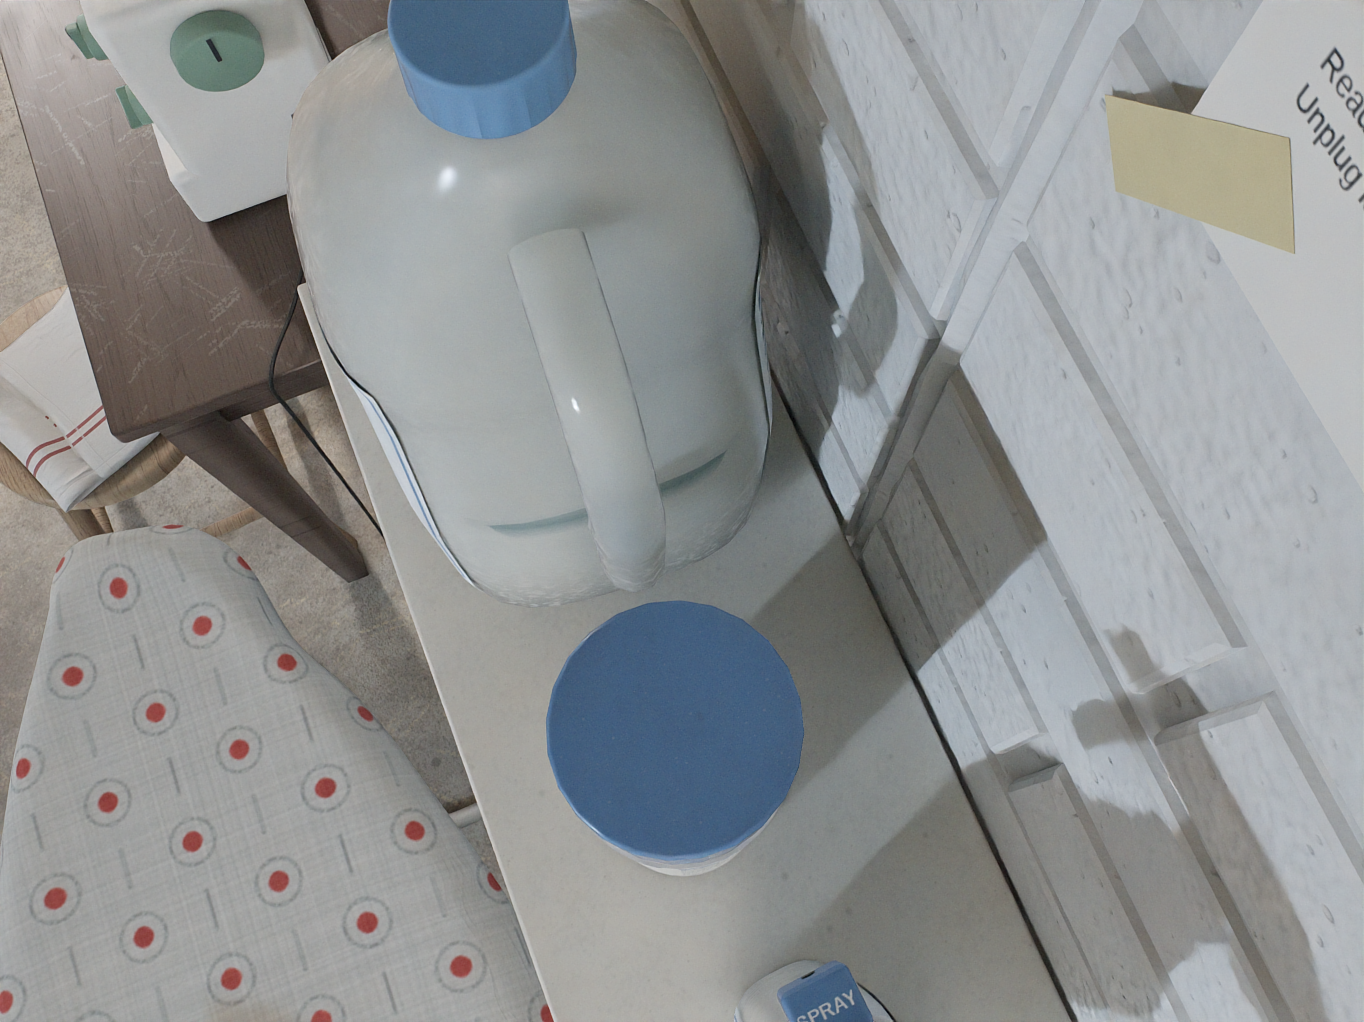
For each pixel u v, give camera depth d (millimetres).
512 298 356
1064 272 267
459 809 1788
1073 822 403
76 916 887
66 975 875
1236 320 214
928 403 394
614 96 327
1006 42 254
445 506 435
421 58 292
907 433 422
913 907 503
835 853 510
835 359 468
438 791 1795
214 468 1351
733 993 495
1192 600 269
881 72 322
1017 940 499
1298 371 200
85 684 937
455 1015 862
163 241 1218
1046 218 266
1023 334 300
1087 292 261
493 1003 863
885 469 464
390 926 881
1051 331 286
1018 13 245
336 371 576
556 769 302
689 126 359
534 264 316
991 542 378
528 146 313
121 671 939
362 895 888
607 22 355
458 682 533
